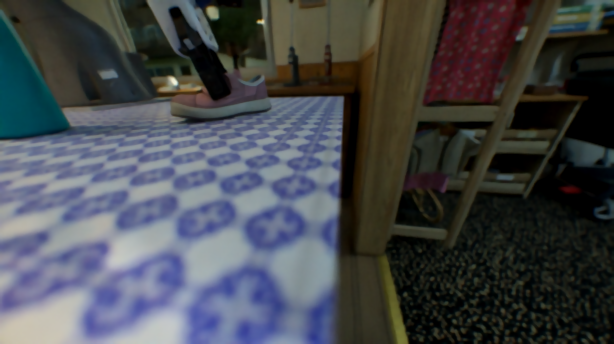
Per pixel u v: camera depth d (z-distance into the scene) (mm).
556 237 1168
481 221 1317
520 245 1125
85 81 510
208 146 182
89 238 77
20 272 64
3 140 235
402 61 667
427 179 1113
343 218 1399
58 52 477
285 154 154
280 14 1583
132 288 57
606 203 1237
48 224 86
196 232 78
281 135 207
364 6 1330
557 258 1040
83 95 505
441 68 807
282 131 223
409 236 1220
